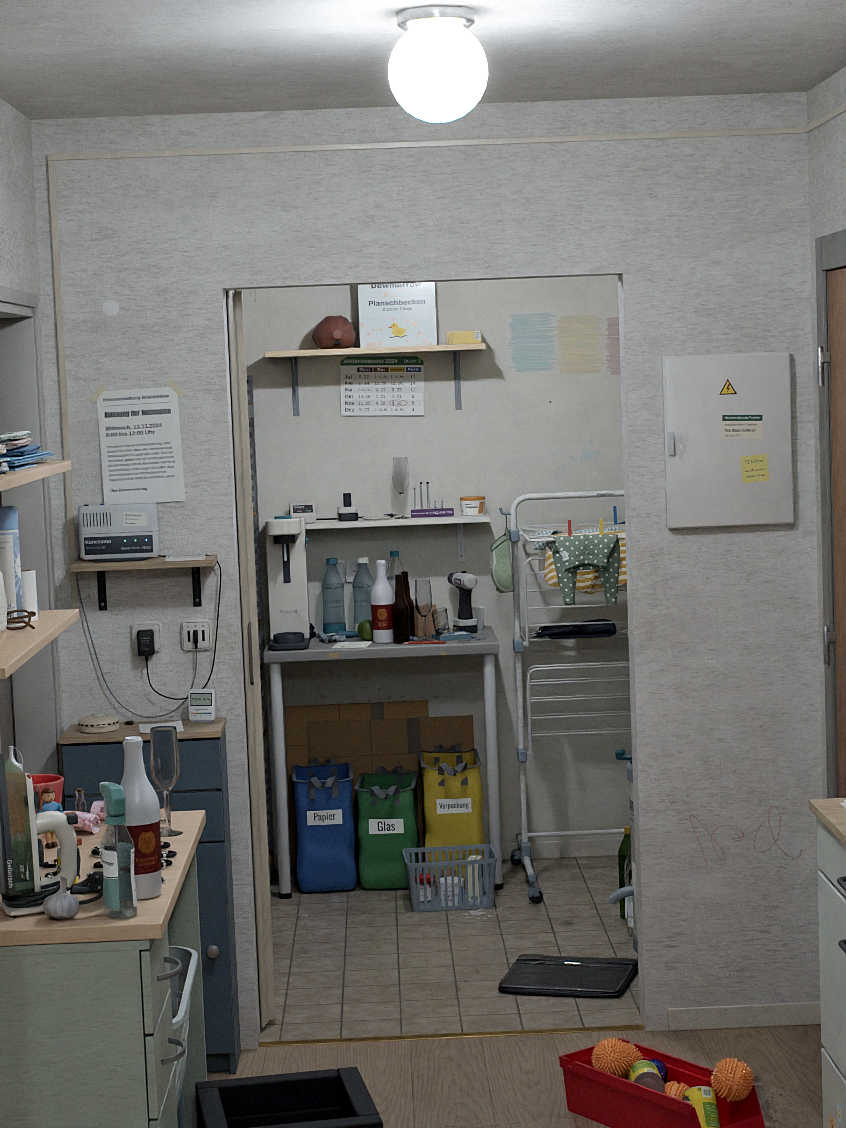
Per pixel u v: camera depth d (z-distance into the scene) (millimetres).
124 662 5514
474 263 5443
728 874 5605
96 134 5390
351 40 4307
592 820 7669
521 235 5440
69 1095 3550
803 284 5469
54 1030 3539
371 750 7600
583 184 5432
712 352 5479
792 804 5592
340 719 7602
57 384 5445
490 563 7215
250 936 5589
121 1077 3549
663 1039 5562
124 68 4569
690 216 5446
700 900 5610
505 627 7597
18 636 3933
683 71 4957
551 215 5437
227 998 5378
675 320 5469
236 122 5396
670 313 5467
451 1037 5639
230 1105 4377
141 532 5395
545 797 7657
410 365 7502
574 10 4049
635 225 5445
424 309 7329
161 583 5498
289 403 7506
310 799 7230
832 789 5402
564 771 7650
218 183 5409
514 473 7548
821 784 5589
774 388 5457
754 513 5485
